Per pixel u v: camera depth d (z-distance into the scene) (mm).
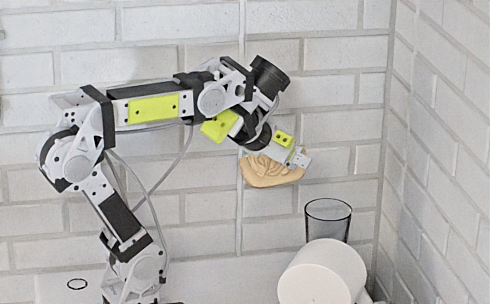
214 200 2027
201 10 1863
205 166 1993
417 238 1904
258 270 1963
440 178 1773
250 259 2000
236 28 1891
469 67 1614
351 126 2022
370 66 1978
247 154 2002
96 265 2039
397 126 1975
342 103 1997
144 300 1671
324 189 2068
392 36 1966
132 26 1849
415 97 1874
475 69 1592
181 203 2020
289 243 2103
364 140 2046
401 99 1941
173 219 2026
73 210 1974
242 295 1882
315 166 2042
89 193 1551
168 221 2025
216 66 1664
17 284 2015
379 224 2135
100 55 1858
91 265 2036
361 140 2045
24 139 1894
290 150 1737
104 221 1622
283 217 2080
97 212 1623
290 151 1737
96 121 1500
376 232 2141
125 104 1527
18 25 1803
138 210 2002
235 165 2005
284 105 1974
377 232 2142
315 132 2011
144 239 1624
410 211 1946
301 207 2074
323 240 1806
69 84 1874
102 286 1706
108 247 1637
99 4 1824
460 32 1639
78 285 1900
